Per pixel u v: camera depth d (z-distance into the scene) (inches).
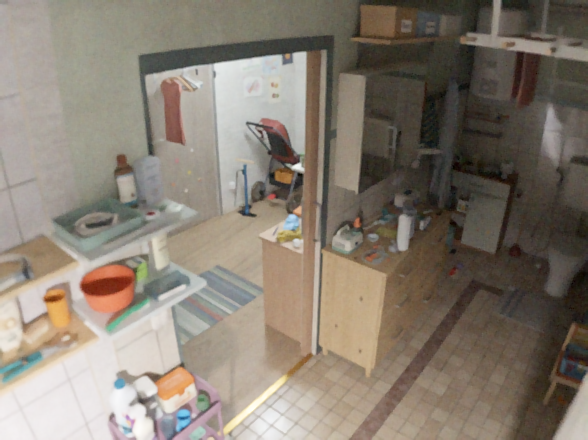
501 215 158.50
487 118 162.44
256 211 202.37
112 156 56.35
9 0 39.73
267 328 131.38
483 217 163.29
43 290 53.25
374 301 102.15
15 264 45.54
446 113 140.50
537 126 151.64
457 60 145.63
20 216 48.43
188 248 172.39
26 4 41.78
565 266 135.85
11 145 45.35
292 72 208.80
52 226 52.12
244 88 186.96
